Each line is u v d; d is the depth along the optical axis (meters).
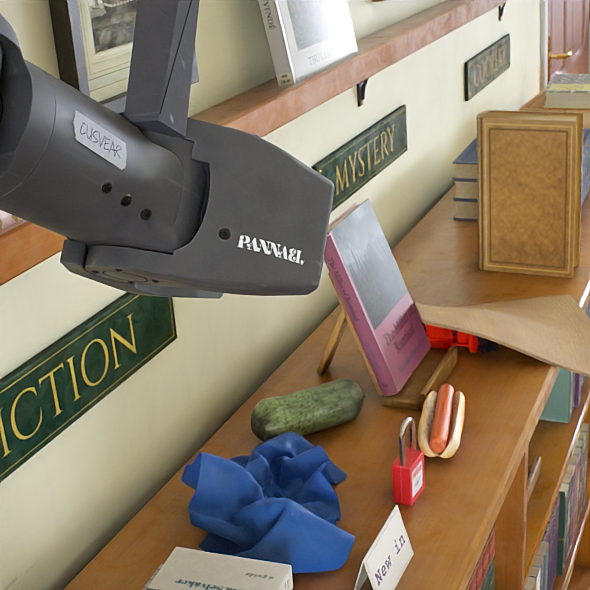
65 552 0.996
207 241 0.502
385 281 1.279
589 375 1.316
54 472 0.969
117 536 1.030
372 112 1.682
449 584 0.918
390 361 1.233
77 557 1.015
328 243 1.192
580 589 2.172
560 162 1.516
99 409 1.030
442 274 1.635
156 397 1.131
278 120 1.129
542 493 1.541
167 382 1.150
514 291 1.545
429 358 1.328
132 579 0.962
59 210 0.452
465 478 1.079
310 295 1.509
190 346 1.191
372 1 1.633
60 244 0.789
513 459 1.111
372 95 1.675
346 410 1.186
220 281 0.501
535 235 1.577
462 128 2.208
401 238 1.882
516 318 1.396
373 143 1.673
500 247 1.610
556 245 1.567
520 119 1.520
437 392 1.199
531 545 1.424
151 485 1.137
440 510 1.028
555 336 1.369
